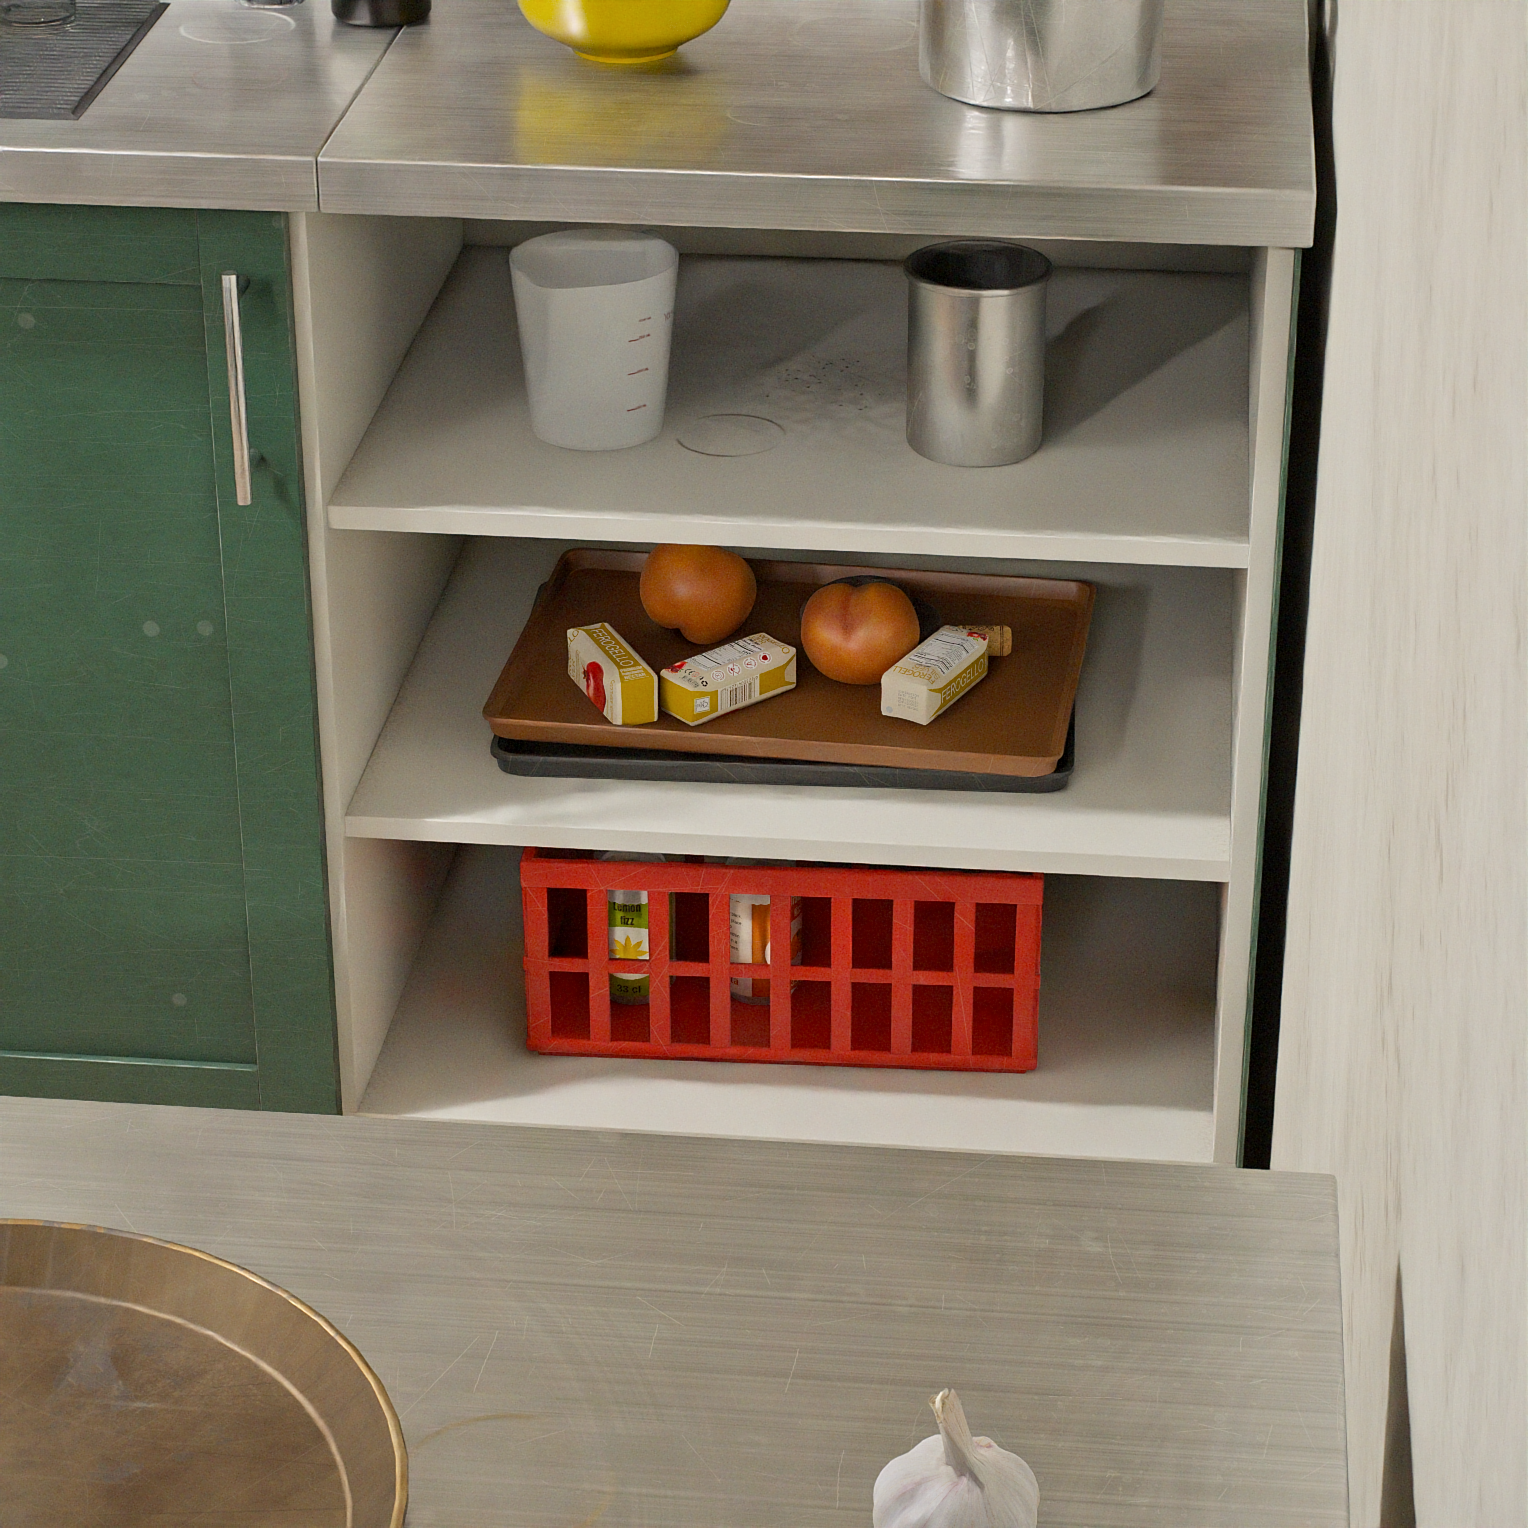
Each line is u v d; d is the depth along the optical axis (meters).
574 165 2.578
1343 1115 1.947
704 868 2.974
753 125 2.651
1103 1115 2.992
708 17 2.754
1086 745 2.992
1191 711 3.044
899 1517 1.262
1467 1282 1.198
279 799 2.855
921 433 2.842
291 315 2.688
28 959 2.952
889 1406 1.371
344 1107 2.996
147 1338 1.403
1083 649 3.043
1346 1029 1.958
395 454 2.862
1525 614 1.116
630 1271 1.445
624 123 2.655
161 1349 1.397
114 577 2.796
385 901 3.067
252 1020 2.955
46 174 2.620
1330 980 2.146
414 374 3.003
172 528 2.773
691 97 2.706
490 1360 1.396
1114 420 2.918
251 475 2.738
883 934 3.200
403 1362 1.395
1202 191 2.537
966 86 2.683
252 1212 1.480
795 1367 1.392
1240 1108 2.900
